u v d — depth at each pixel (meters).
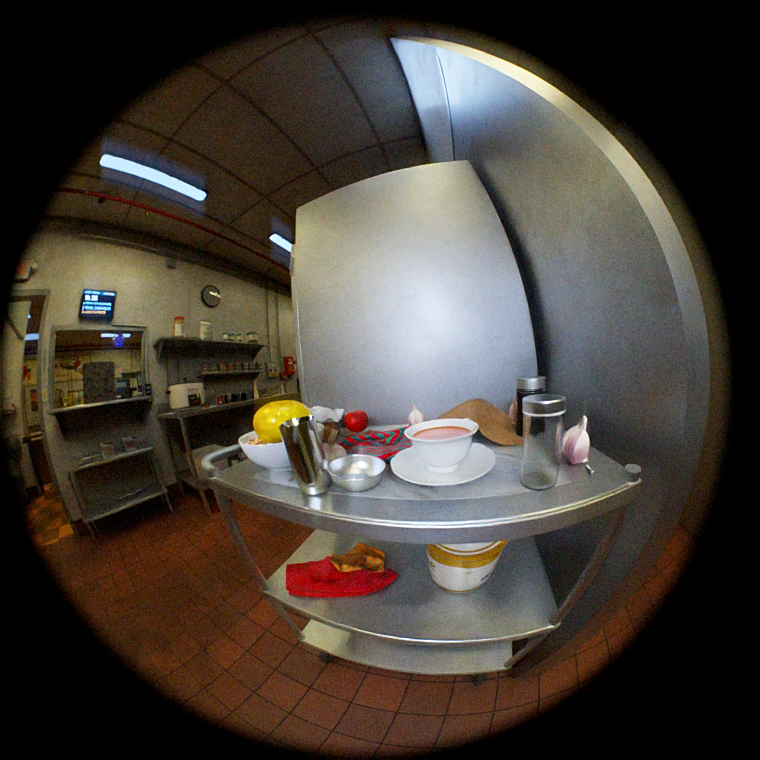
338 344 0.674
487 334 0.519
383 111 0.656
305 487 0.249
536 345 0.512
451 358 0.560
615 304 0.156
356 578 0.358
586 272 0.207
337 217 0.638
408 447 0.344
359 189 0.597
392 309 0.605
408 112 0.652
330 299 0.672
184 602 0.403
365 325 0.638
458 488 0.220
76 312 0.510
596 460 0.160
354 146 1.023
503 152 0.254
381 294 0.612
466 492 0.208
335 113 0.652
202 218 1.355
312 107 0.559
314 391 0.719
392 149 1.071
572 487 0.142
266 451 0.291
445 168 0.478
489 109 0.152
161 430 1.476
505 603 0.208
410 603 0.283
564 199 0.171
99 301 0.734
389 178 0.554
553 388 0.431
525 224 0.361
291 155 1.007
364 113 0.673
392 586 0.339
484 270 0.500
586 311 0.242
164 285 1.484
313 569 0.400
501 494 0.184
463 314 0.537
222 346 2.265
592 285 0.203
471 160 0.461
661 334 0.070
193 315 1.915
